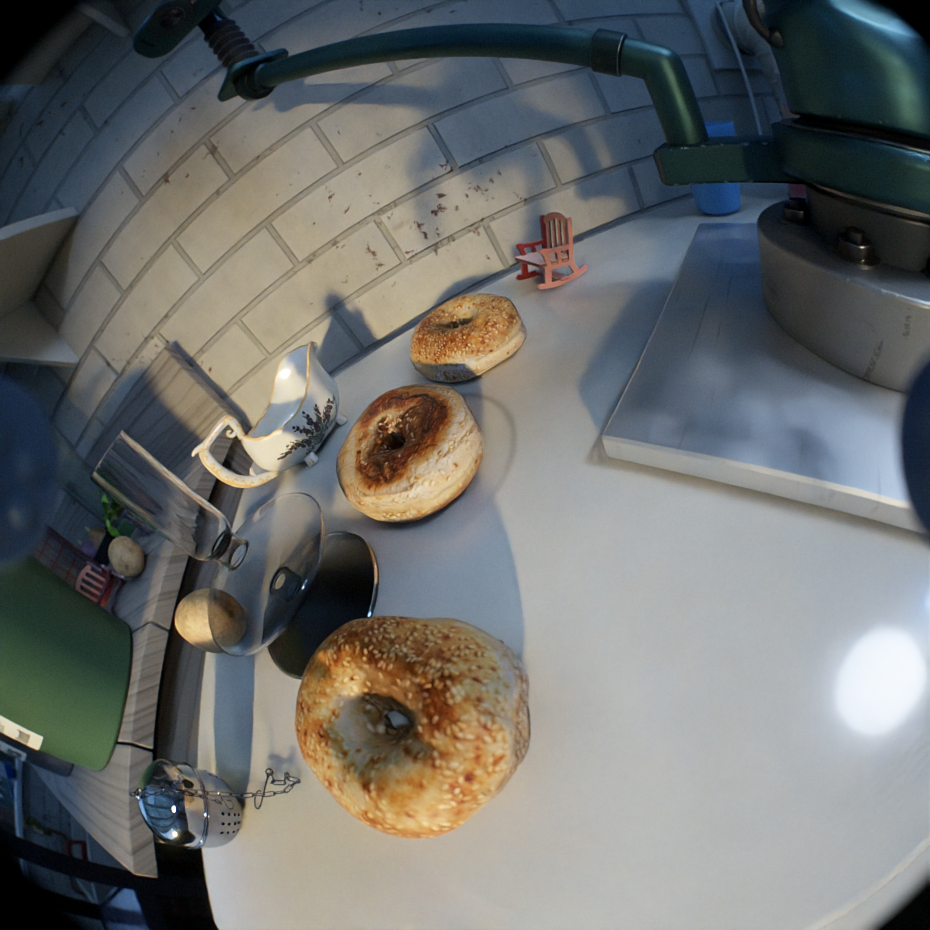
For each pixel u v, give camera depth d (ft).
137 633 0.716
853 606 0.253
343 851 0.297
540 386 0.733
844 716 0.191
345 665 0.391
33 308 0.805
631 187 1.307
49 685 0.352
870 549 0.271
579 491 0.536
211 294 1.222
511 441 0.669
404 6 0.621
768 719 0.240
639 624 0.379
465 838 0.281
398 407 0.696
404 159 1.097
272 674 0.556
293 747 0.439
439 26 0.387
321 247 1.251
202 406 1.411
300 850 0.305
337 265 1.319
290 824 0.341
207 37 0.364
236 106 0.747
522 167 1.200
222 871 0.276
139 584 0.914
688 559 0.398
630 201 1.354
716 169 0.428
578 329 0.807
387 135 1.015
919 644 0.173
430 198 1.227
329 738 0.328
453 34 0.391
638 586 0.408
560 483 0.561
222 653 0.650
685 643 0.339
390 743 0.319
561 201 1.323
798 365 0.410
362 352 1.599
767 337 0.469
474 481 0.646
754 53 0.661
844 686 0.211
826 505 0.322
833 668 0.230
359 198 1.162
